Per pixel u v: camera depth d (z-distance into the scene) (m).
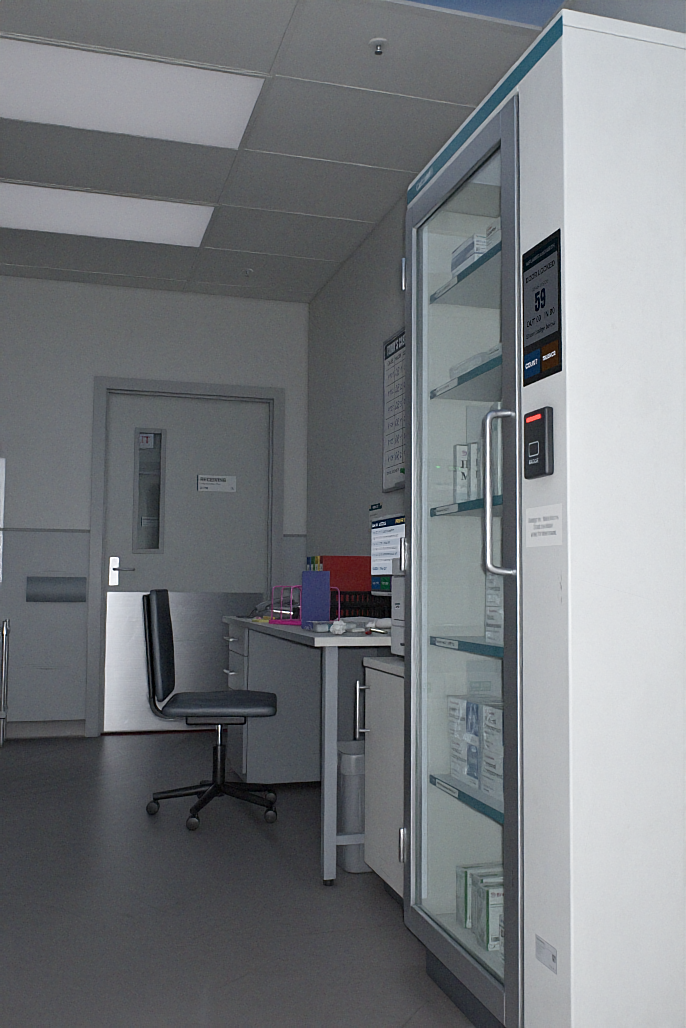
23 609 5.529
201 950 2.360
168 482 5.881
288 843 3.339
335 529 5.386
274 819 3.614
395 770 2.595
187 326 5.914
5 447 5.561
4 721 5.403
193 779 4.408
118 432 5.814
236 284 5.766
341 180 4.260
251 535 6.007
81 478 5.672
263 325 6.054
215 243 5.067
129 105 3.583
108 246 5.122
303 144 3.910
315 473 5.862
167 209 4.591
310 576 3.424
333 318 5.551
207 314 5.955
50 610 5.572
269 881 2.912
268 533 5.998
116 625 5.734
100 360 5.749
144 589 5.797
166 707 3.568
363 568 4.480
